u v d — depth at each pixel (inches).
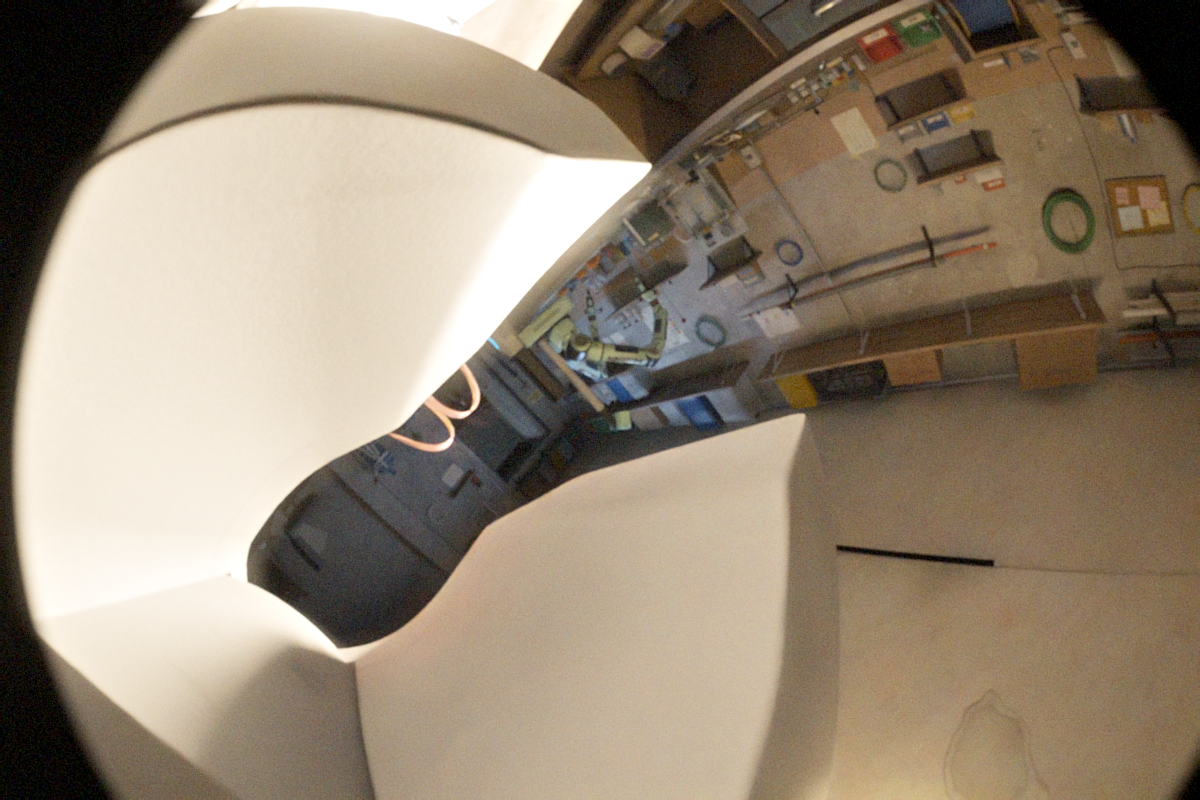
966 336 50.81
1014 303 45.16
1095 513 29.66
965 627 38.74
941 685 35.86
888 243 56.52
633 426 178.13
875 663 45.59
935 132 33.97
